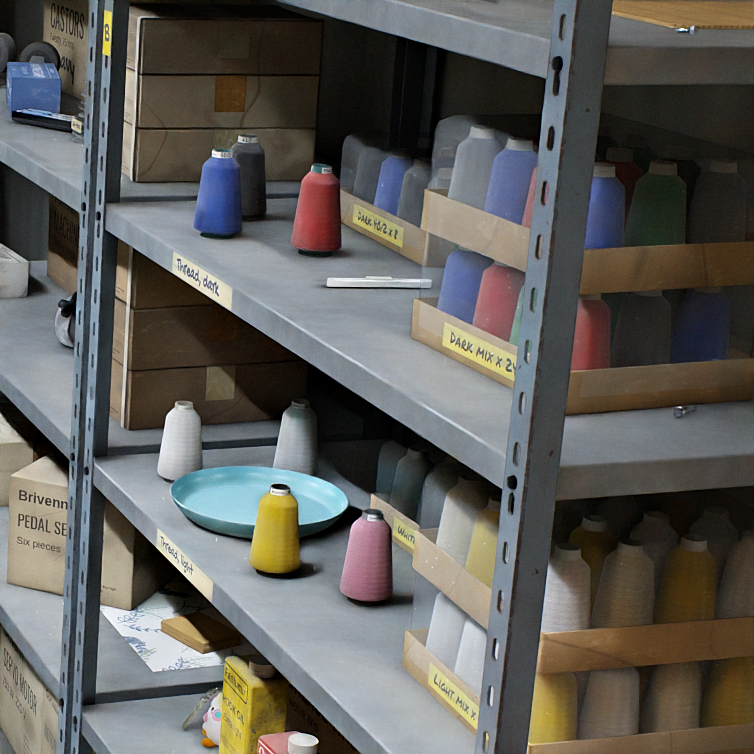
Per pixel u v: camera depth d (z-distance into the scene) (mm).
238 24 3092
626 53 1802
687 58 1822
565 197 1819
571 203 1823
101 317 3024
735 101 2403
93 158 2985
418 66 3068
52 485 3565
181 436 2950
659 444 1981
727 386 2122
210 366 3229
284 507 2618
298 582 2635
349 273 2611
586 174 1819
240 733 2931
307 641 2457
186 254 2674
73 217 3969
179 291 3175
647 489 1941
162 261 2744
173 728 3134
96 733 3110
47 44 3852
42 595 3614
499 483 1941
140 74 3085
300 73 3140
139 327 3165
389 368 2196
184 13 3151
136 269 3141
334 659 2410
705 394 2114
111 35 2874
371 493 2977
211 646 3403
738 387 2127
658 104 2547
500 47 1898
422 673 2346
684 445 1981
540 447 1886
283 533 2624
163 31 3066
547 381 1868
